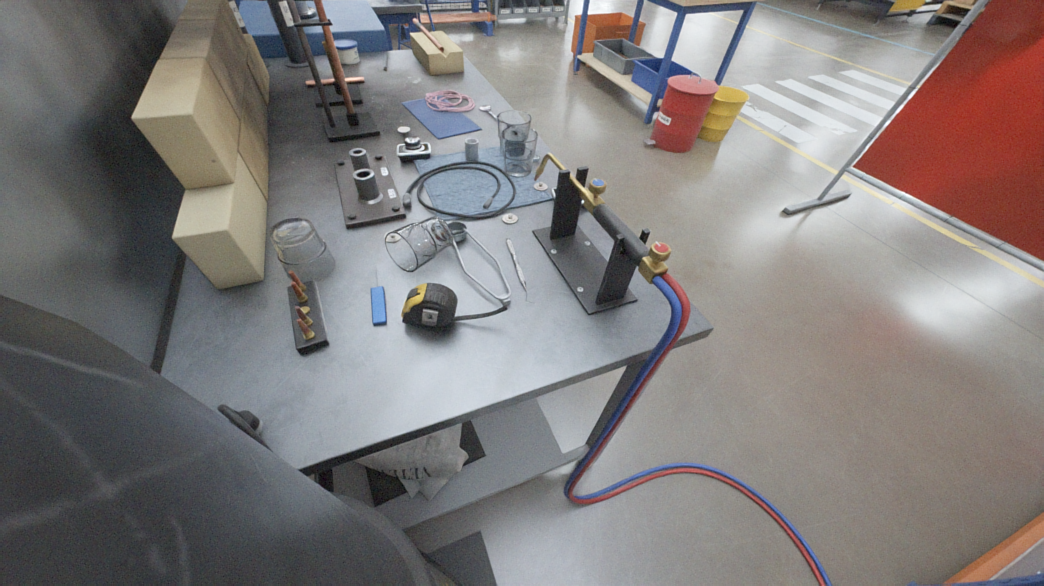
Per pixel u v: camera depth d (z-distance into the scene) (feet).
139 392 0.248
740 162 8.362
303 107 3.468
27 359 0.201
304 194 2.592
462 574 3.293
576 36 12.002
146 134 1.737
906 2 16.004
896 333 5.334
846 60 13.366
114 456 0.198
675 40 7.872
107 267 1.608
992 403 4.683
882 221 7.099
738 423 4.345
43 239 1.365
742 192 7.563
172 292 2.059
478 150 2.898
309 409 1.595
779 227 6.849
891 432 4.367
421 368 1.748
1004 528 3.784
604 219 1.809
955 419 4.518
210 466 0.256
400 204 2.500
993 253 6.595
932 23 16.801
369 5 5.163
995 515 3.857
